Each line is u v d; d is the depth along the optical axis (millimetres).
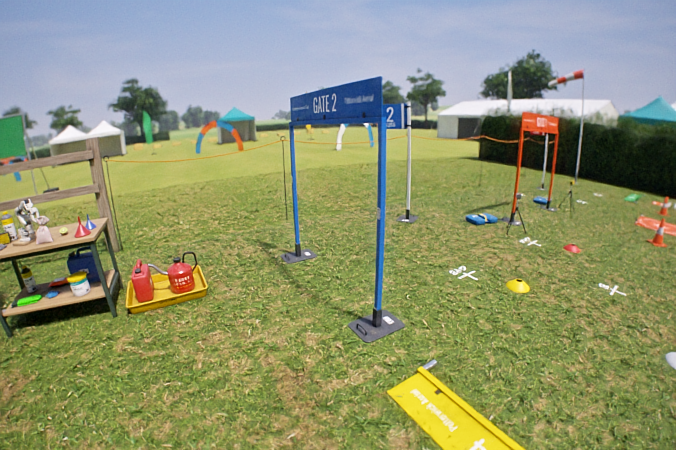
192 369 1401
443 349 1534
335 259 2699
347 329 1754
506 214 3824
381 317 1751
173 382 1300
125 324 1712
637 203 4401
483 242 2953
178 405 1168
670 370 1034
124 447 913
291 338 1680
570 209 4052
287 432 1082
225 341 1635
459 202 4460
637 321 1458
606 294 1827
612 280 2000
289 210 4202
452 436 1011
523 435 959
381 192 1510
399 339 1645
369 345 1609
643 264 2184
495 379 1280
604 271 2158
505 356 1420
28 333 1470
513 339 1540
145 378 1300
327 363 1465
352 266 2558
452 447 965
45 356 1311
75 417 989
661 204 4290
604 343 1361
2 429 805
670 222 3296
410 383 1309
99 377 1251
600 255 2437
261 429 1090
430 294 2085
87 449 859
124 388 1214
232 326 1775
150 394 1206
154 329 1694
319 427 1109
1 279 2113
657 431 770
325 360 1505
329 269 2515
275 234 3266
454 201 4517
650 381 1019
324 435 1070
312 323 1818
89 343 1489
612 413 933
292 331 1742
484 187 5573
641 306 1606
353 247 2920
